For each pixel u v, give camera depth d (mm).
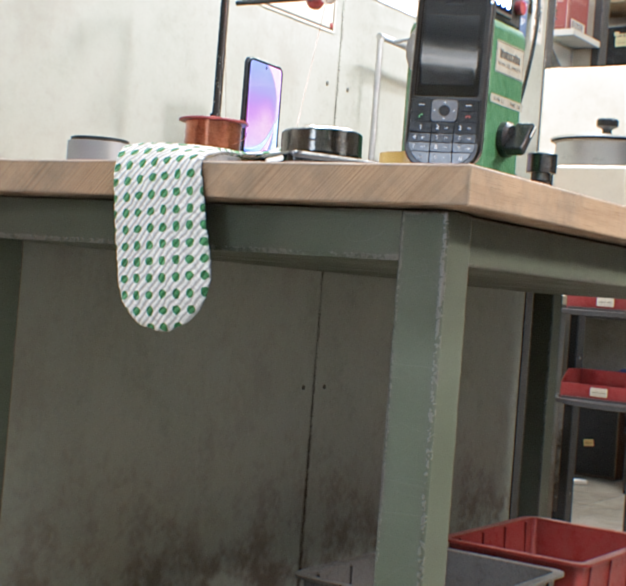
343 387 1860
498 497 2313
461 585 1881
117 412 1464
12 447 1335
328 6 1766
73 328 1397
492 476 2287
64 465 1399
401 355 956
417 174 922
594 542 2192
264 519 1716
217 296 1603
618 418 5908
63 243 1245
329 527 1851
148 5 1466
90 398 1426
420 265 951
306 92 1737
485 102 961
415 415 947
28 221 1177
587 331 6310
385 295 1943
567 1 4159
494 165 1213
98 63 1405
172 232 1029
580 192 1517
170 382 1538
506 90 1224
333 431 1844
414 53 978
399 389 955
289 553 1770
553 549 2230
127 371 1474
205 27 1552
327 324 1815
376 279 1918
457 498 2180
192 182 1026
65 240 1152
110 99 1424
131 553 1499
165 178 1039
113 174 1080
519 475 2376
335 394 1843
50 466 1382
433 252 946
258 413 1690
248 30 1623
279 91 1512
